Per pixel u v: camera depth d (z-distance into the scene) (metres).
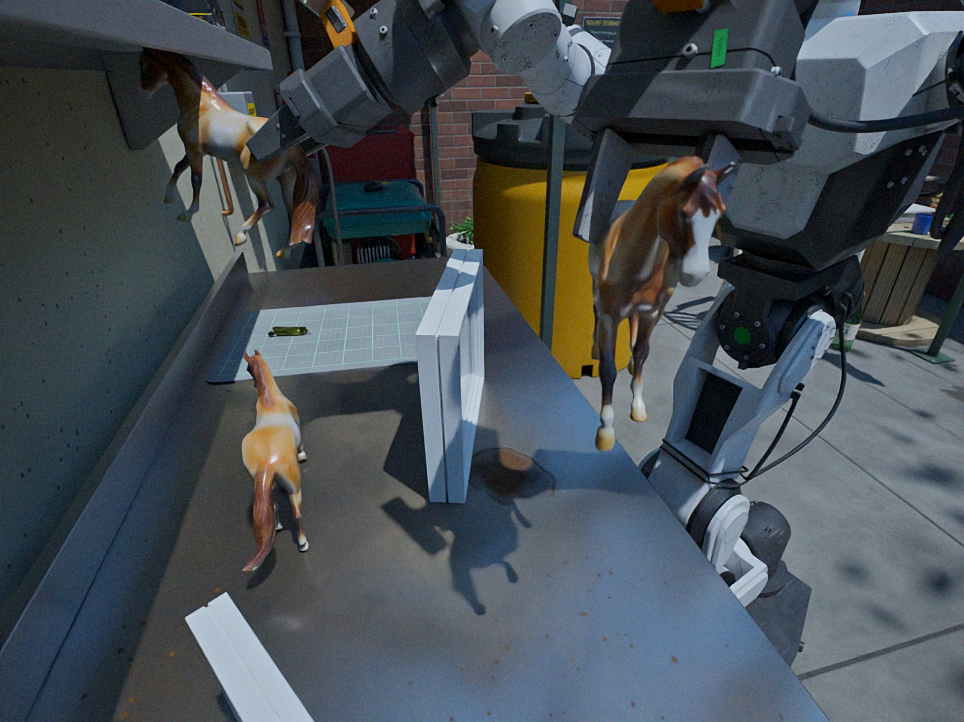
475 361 0.792
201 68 0.811
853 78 0.548
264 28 2.499
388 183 2.470
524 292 2.374
